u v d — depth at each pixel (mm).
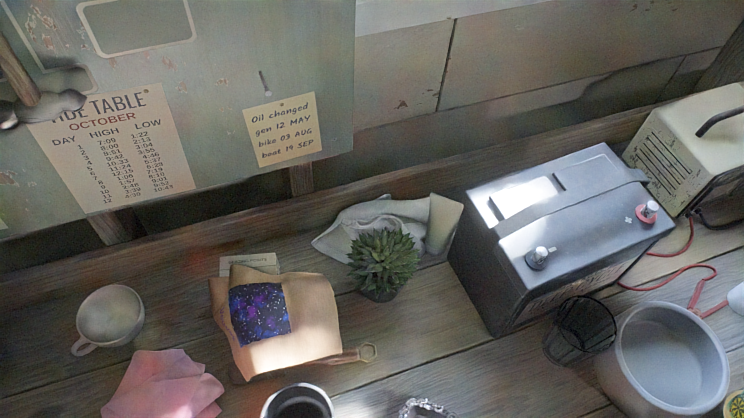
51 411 742
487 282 787
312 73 649
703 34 1067
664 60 1098
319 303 741
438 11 761
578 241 715
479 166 966
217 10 534
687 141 902
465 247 821
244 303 739
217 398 767
